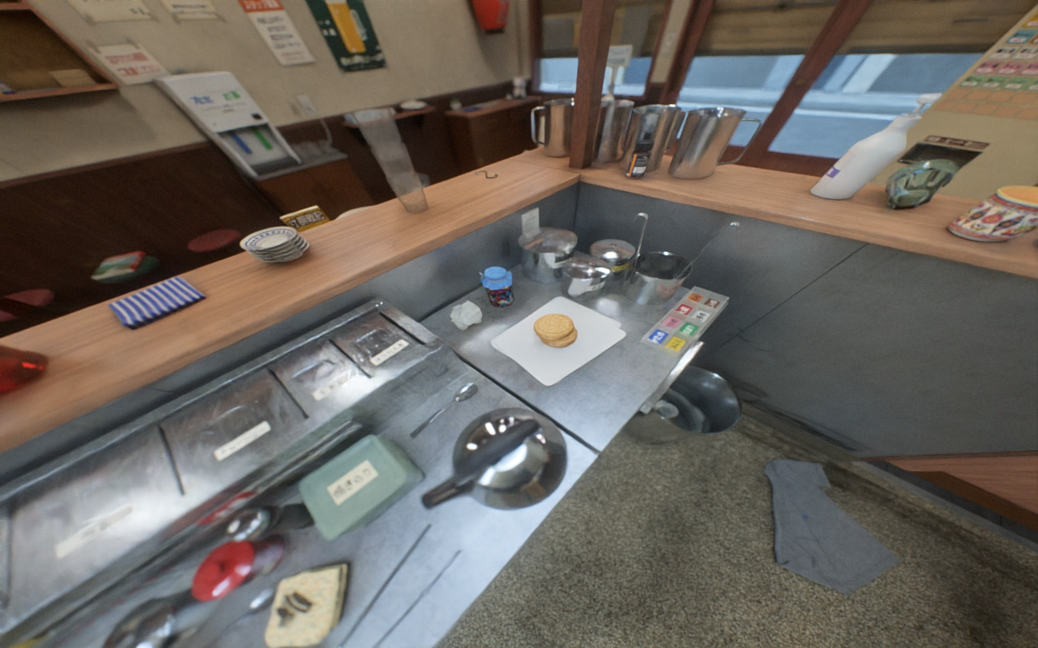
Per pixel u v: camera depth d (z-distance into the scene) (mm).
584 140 744
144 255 1724
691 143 661
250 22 1509
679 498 1043
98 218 1580
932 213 550
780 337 840
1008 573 862
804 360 849
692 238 772
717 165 711
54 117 1313
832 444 1051
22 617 280
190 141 1627
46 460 395
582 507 1042
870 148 527
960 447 759
